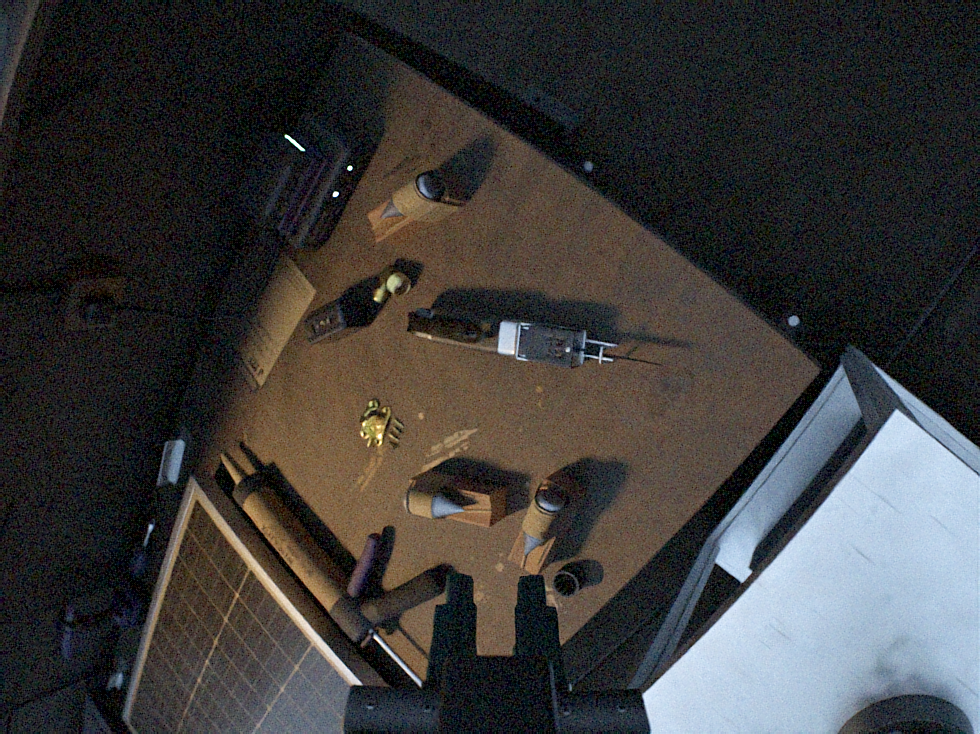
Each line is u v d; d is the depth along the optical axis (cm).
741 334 56.8
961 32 101.6
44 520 93.2
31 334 70.1
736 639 60.2
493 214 67.4
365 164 74.8
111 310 72.6
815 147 123.0
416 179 63.7
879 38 111.2
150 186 72.0
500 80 156.4
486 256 68.5
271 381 87.7
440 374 73.4
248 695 94.7
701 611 149.6
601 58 142.8
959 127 106.4
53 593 107.0
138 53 57.5
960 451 103.9
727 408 58.3
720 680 61.5
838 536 54.2
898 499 51.1
